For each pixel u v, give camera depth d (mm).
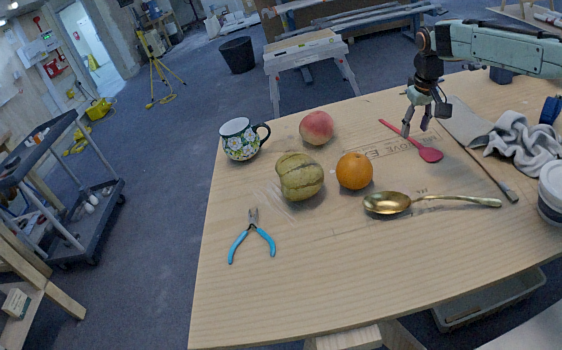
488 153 521
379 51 3038
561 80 633
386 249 444
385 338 548
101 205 1922
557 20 2590
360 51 3169
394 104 755
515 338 384
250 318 414
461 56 359
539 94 617
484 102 656
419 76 486
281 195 608
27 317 1033
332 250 472
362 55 3060
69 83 3852
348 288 412
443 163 546
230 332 403
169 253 1596
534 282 854
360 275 423
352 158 530
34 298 1121
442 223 446
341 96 2454
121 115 3862
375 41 3317
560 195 333
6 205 2145
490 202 433
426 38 417
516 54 277
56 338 1270
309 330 378
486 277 354
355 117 756
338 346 365
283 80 3064
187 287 1383
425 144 603
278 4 2727
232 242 544
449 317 924
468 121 589
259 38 4884
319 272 447
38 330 1331
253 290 452
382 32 3528
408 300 370
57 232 1556
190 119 2962
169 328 1218
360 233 482
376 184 557
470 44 337
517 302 882
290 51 2087
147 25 6677
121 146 2992
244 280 471
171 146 2615
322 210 546
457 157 546
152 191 2134
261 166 703
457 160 540
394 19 2804
